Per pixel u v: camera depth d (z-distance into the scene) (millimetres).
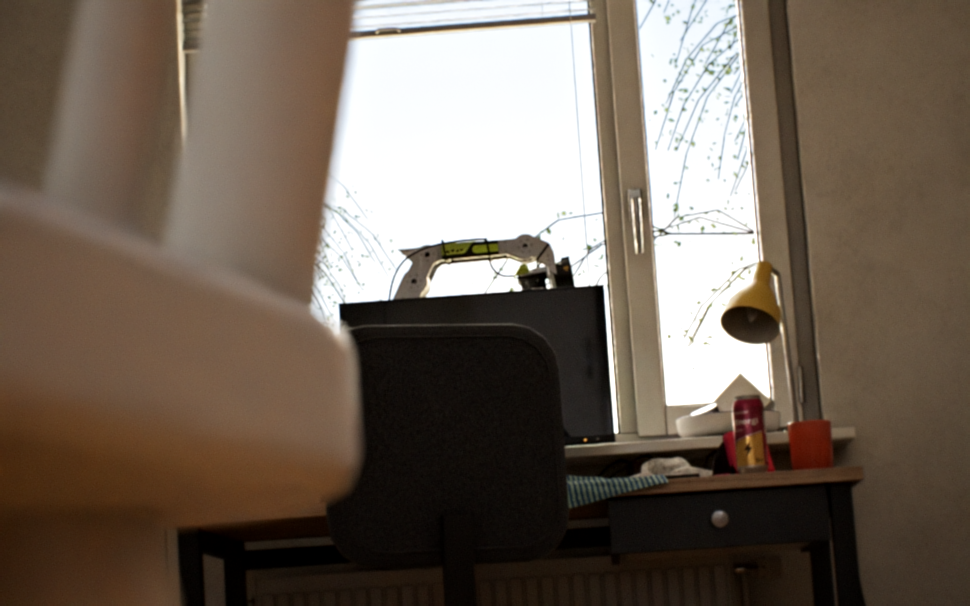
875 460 5033
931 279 5087
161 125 5225
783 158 5236
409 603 4936
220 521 386
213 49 372
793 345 5148
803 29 5186
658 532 4317
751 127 5229
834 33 5181
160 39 314
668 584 4916
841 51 5174
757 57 5251
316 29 371
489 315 4773
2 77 5260
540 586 4933
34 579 344
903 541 5004
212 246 363
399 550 3841
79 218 266
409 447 3869
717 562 4923
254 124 366
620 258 5219
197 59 375
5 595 344
